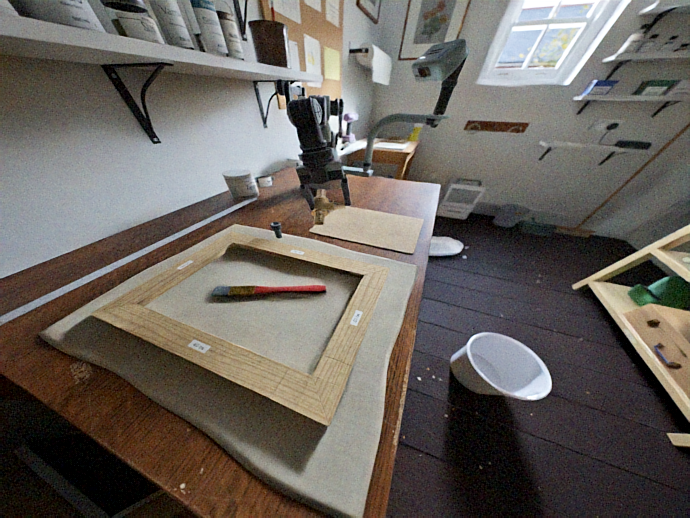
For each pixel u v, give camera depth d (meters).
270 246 0.465
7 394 0.428
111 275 0.405
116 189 0.520
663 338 0.926
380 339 0.306
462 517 0.634
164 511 0.453
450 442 0.773
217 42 0.465
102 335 0.303
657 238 1.700
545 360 1.025
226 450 0.207
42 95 0.381
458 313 1.244
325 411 0.221
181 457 0.203
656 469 0.724
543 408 0.864
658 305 1.006
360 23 1.262
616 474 0.713
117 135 0.488
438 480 0.695
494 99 1.629
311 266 0.436
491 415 0.841
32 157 0.395
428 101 1.774
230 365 0.258
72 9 0.292
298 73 0.636
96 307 0.341
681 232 0.989
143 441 0.212
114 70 0.445
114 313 0.316
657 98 1.294
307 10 0.846
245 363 0.260
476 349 1.016
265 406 0.237
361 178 0.930
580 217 2.036
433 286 1.422
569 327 1.179
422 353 1.043
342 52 1.178
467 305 1.294
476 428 0.807
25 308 0.339
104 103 0.452
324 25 0.967
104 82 0.441
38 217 0.426
